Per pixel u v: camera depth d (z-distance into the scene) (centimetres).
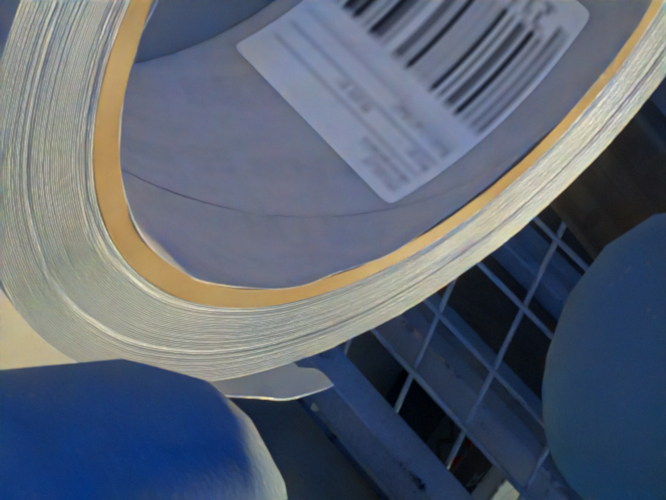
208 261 20.3
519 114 22.6
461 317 120.1
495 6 23.1
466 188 22.4
